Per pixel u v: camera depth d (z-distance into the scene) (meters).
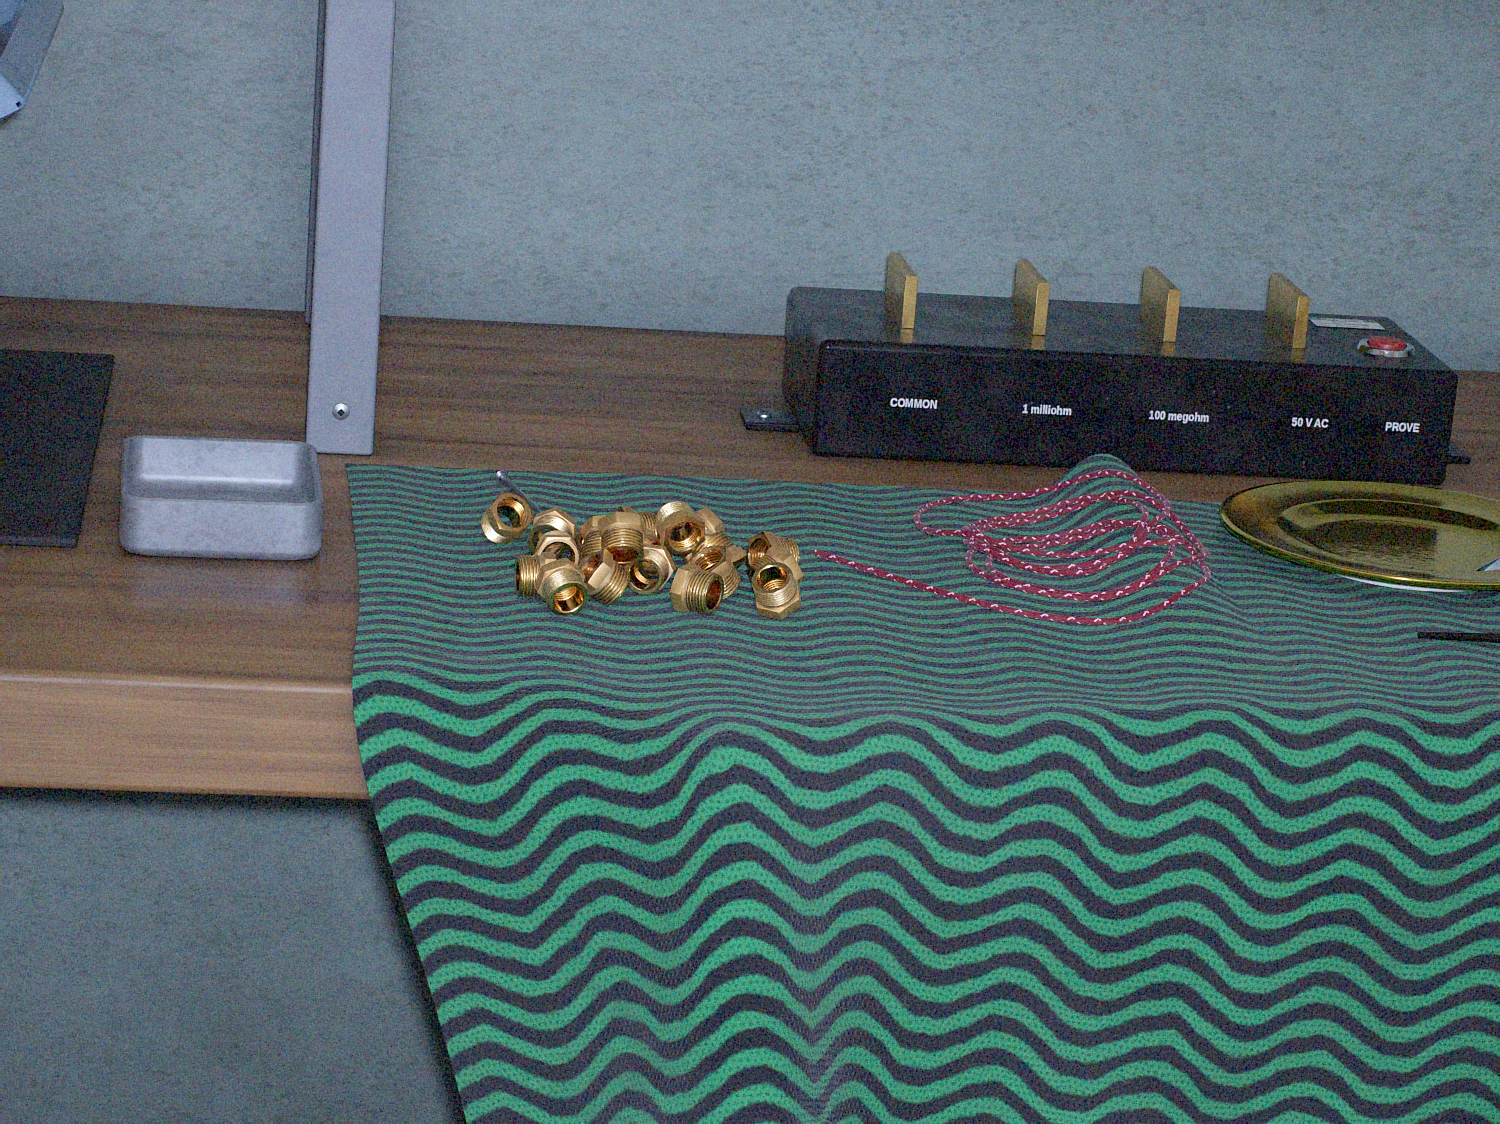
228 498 1.603
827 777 1.360
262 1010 2.085
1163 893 1.414
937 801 1.378
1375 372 1.780
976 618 1.526
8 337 1.867
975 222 2.006
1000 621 1.525
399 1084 2.106
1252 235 2.024
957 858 1.387
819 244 2.000
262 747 1.393
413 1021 2.097
